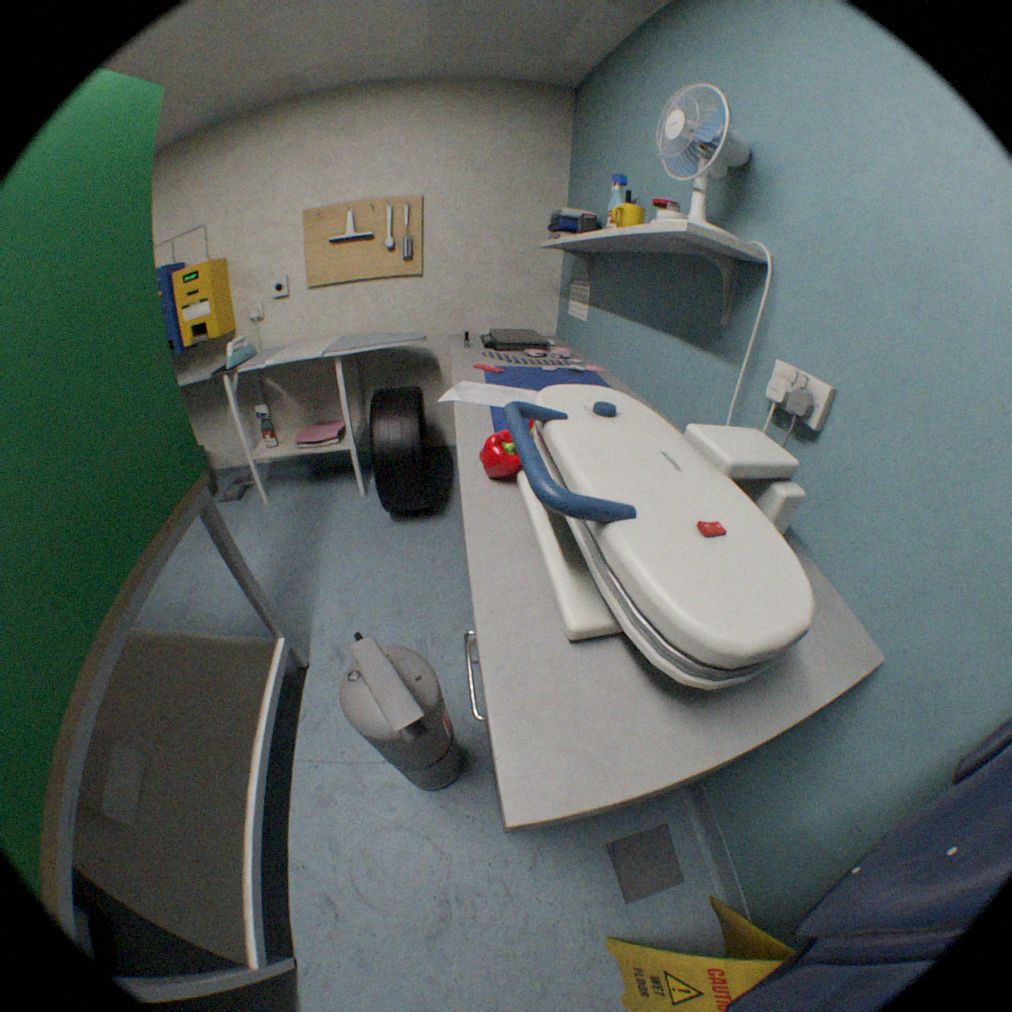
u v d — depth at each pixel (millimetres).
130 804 392
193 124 542
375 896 591
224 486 2079
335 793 832
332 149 1055
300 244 1365
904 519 340
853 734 385
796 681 355
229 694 823
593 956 469
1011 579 141
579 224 1025
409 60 688
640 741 317
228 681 856
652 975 323
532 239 1612
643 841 761
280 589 1455
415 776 744
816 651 388
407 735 465
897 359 308
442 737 669
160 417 479
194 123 539
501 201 1447
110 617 330
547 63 769
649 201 842
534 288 1800
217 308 1311
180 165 735
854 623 420
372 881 629
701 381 835
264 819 696
